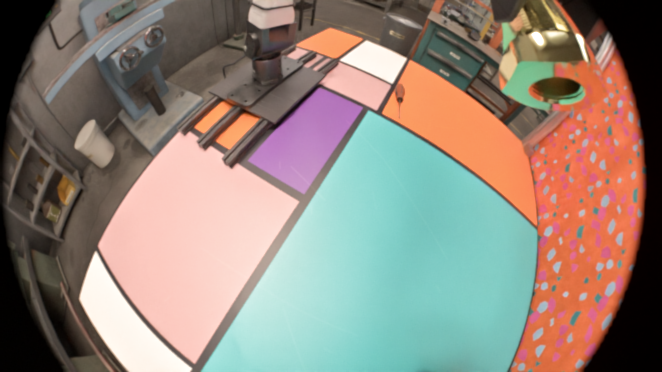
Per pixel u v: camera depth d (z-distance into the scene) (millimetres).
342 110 409
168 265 225
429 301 253
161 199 268
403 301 252
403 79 517
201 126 346
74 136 717
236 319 212
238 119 364
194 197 281
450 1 4304
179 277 221
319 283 254
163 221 253
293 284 248
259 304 228
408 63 583
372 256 280
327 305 240
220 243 258
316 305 239
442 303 252
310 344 210
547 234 302
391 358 206
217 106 374
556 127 354
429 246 297
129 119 1126
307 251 273
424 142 404
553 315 146
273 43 274
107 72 637
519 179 423
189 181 292
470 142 441
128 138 1183
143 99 1079
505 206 364
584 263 122
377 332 226
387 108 436
